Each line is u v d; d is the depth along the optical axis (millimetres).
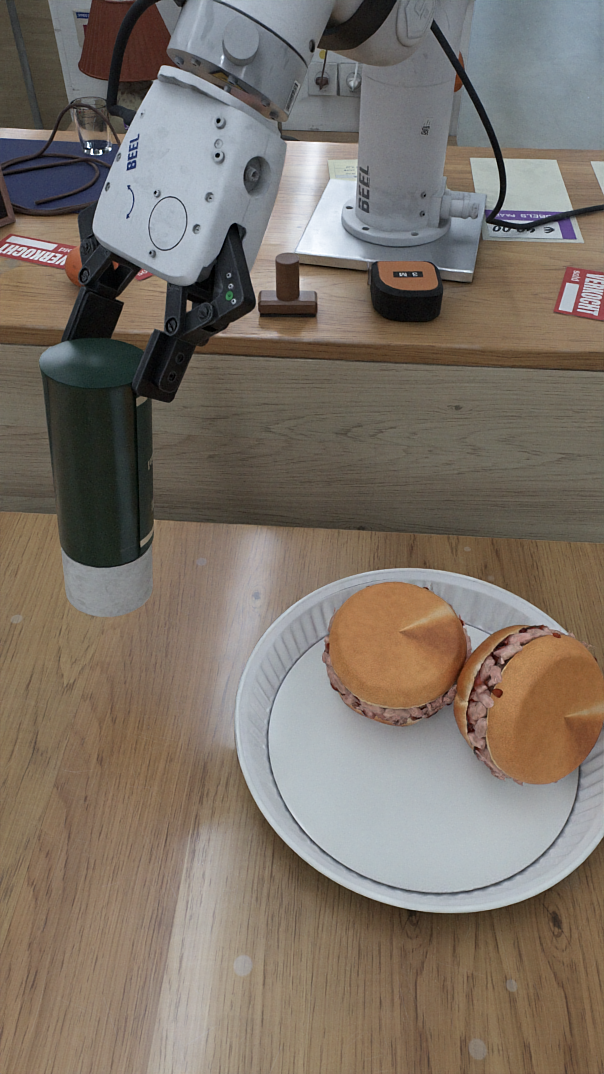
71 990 529
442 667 612
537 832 602
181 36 446
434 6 516
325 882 576
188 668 700
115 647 715
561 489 924
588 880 580
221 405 870
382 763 638
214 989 530
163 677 694
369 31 492
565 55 4288
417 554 796
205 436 902
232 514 986
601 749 628
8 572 774
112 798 618
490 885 576
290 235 956
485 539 811
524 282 885
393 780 629
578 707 593
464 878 578
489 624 727
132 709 672
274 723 662
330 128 2445
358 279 887
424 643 625
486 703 572
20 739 652
